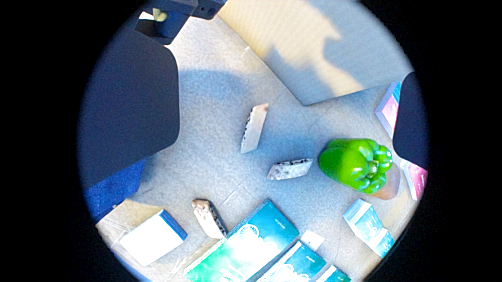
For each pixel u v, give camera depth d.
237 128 0.259
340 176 0.228
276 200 0.285
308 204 0.300
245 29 0.216
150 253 0.226
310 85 0.215
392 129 0.312
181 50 0.230
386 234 0.317
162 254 0.231
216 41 0.240
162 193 0.243
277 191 0.284
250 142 0.237
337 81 0.172
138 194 0.235
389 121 0.307
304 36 0.154
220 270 0.259
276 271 0.283
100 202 0.129
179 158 0.244
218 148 0.255
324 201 0.308
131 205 0.233
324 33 0.135
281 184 0.284
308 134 0.287
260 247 0.271
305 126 0.284
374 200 0.340
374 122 0.319
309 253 0.295
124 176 0.166
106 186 0.136
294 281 0.296
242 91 0.256
